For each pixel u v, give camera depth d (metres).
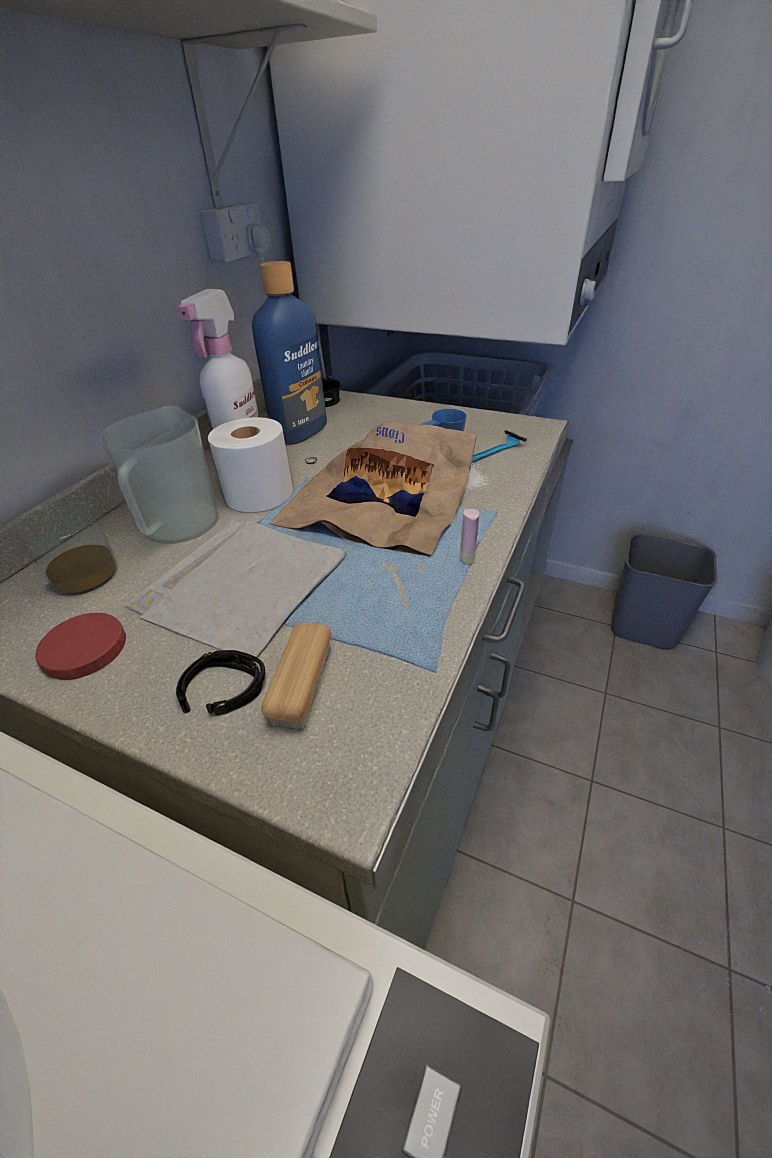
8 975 0.292
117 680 0.519
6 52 0.545
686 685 1.584
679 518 1.675
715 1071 0.933
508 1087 0.268
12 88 0.557
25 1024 0.275
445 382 1.615
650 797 1.321
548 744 1.447
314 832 0.397
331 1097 0.263
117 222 0.698
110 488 0.755
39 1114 0.249
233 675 0.519
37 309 0.632
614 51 0.679
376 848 0.387
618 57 0.695
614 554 1.848
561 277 0.852
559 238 0.822
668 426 1.527
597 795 1.330
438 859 0.869
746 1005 1.002
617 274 1.362
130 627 0.577
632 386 1.504
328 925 0.328
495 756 1.424
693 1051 0.954
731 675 1.608
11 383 0.625
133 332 0.759
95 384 0.724
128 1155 0.238
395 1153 0.252
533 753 1.427
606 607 1.858
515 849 1.236
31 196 0.598
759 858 1.202
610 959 1.065
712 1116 0.891
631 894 1.155
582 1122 0.890
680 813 1.288
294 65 0.831
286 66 0.836
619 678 1.614
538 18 0.689
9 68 0.550
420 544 0.659
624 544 1.809
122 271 0.721
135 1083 0.256
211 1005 0.279
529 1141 0.255
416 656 0.528
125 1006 0.280
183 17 0.600
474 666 0.721
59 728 0.500
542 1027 0.287
